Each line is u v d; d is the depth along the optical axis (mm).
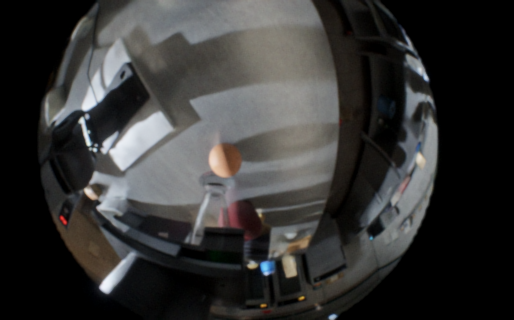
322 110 183
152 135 185
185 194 269
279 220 343
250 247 240
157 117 171
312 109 183
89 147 83
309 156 227
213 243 63
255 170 237
